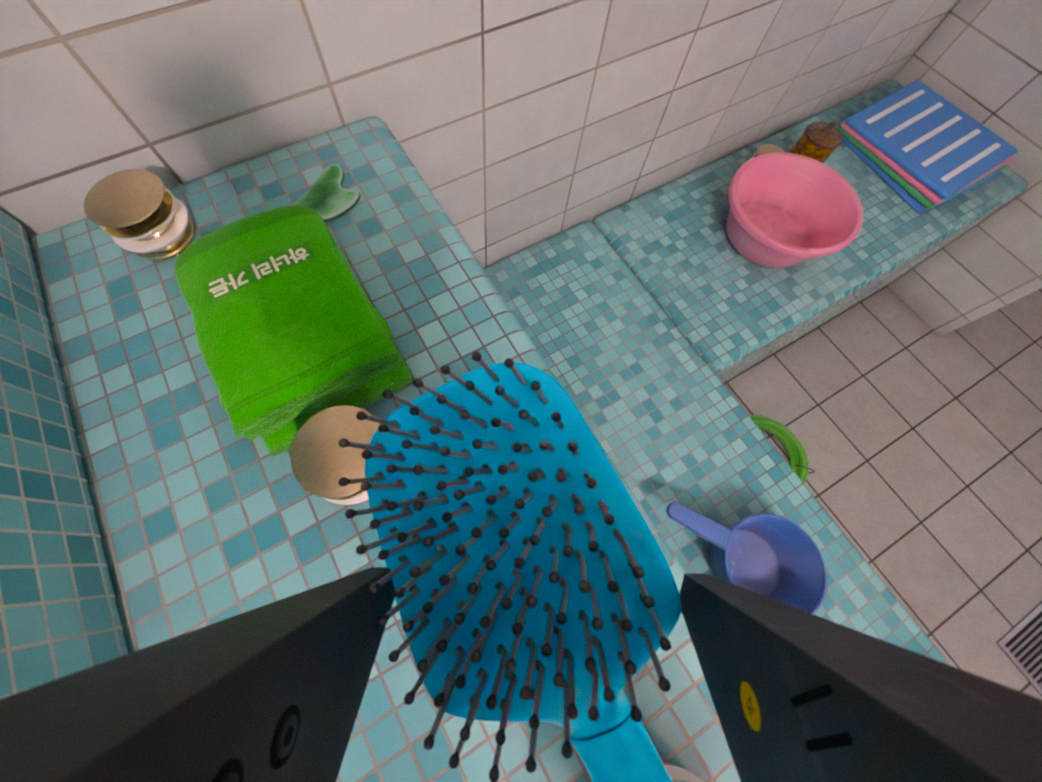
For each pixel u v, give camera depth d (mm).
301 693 72
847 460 1276
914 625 716
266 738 63
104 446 379
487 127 658
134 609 335
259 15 414
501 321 435
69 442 363
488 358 420
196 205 478
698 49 749
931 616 1130
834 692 56
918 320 1459
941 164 1023
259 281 376
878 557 1180
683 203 1032
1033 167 1084
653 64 725
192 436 385
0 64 357
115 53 386
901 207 1045
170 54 405
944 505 1236
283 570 347
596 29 614
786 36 842
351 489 311
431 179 686
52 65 372
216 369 347
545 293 930
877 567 1171
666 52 718
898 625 714
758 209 1023
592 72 673
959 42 1095
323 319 365
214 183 490
